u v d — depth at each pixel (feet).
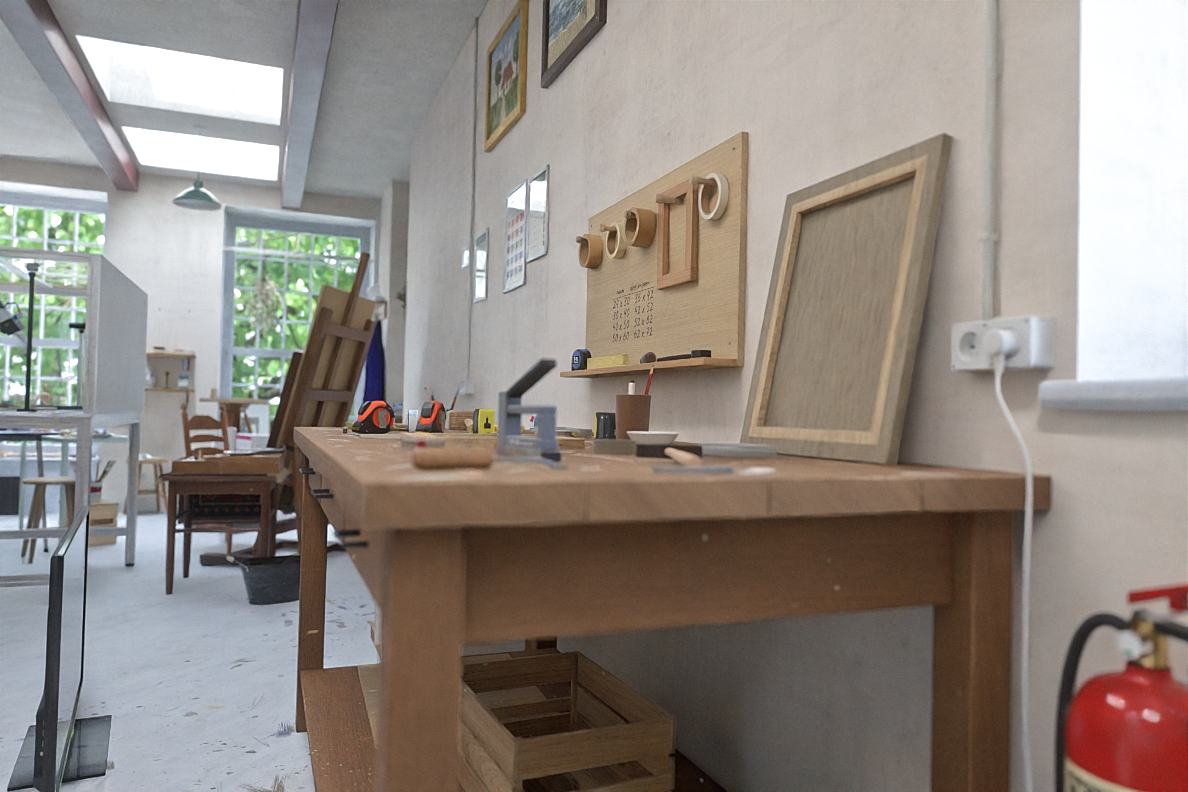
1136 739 2.612
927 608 4.145
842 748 4.709
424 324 17.534
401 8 13.418
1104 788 2.669
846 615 4.712
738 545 3.146
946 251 4.100
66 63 14.828
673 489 2.826
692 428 6.467
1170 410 3.064
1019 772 3.619
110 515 17.907
